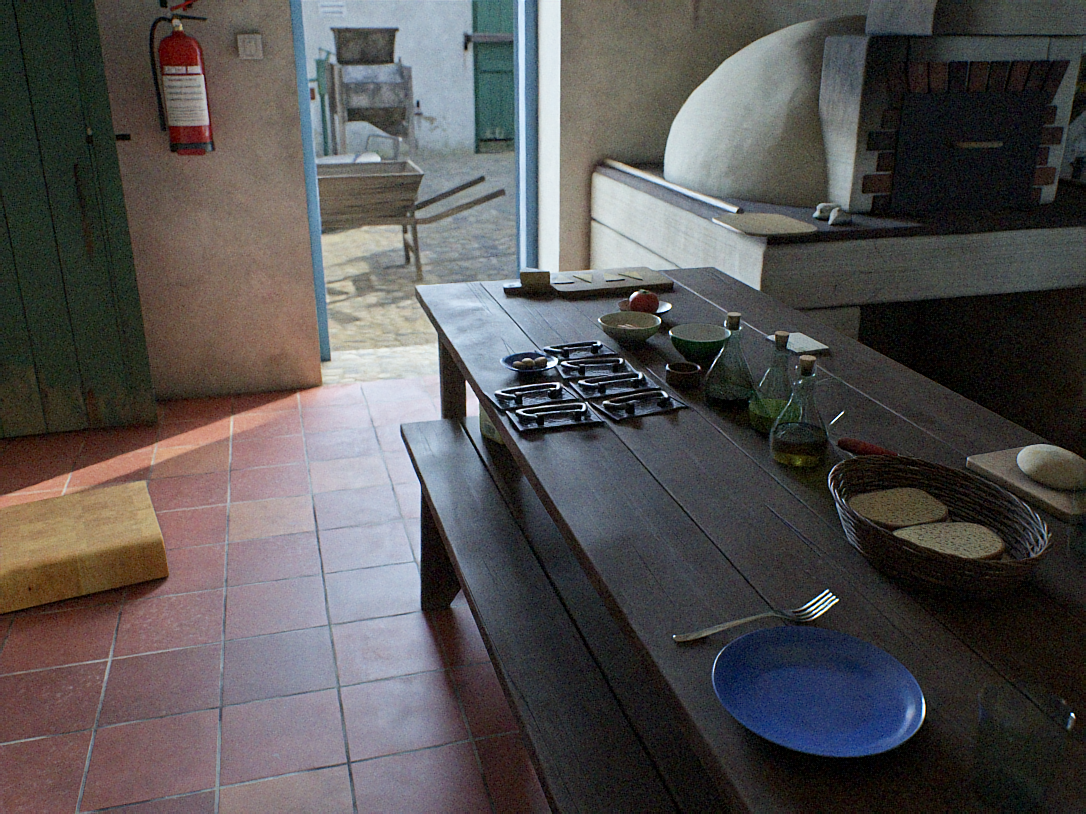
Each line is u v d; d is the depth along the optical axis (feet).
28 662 7.415
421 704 6.969
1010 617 3.581
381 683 7.190
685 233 10.277
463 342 6.663
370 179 17.460
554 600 5.536
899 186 9.496
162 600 8.218
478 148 36.691
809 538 4.128
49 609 8.087
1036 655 3.365
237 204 12.015
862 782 2.798
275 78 11.636
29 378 11.182
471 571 5.828
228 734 6.670
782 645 3.352
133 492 9.398
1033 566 3.584
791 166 10.001
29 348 11.072
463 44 35.246
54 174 10.545
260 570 8.673
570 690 4.788
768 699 3.109
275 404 12.462
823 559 3.966
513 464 7.248
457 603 8.187
